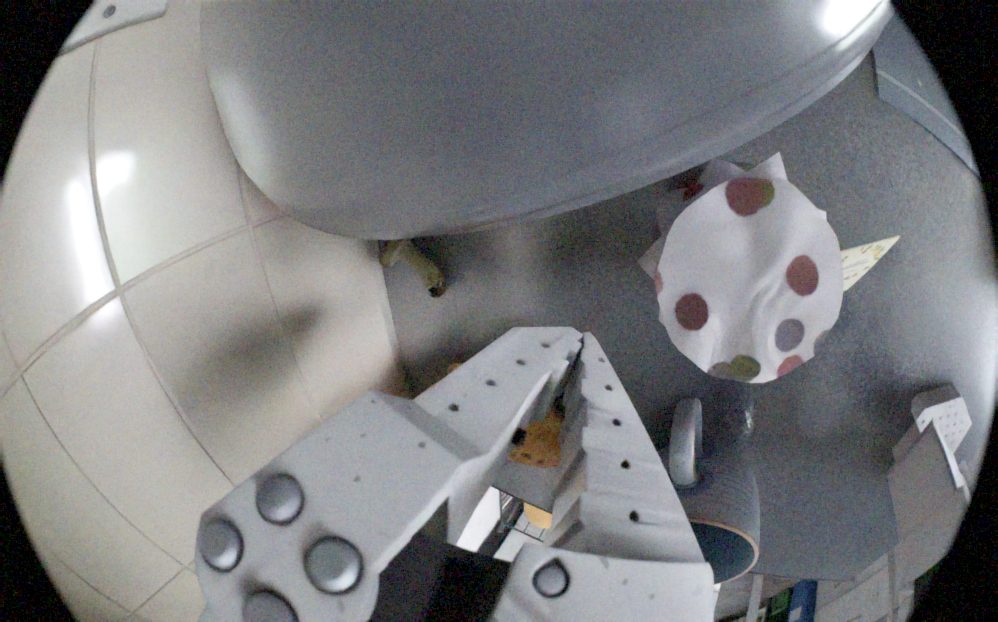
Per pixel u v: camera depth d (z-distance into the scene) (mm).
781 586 1083
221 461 161
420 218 55
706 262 66
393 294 272
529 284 193
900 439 67
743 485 114
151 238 101
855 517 97
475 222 53
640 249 146
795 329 58
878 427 82
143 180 85
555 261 176
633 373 179
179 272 123
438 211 52
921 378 53
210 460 153
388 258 208
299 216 79
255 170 75
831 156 67
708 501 110
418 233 61
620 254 153
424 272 215
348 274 242
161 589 85
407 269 247
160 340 117
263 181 76
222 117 67
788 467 134
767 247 55
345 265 237
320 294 223
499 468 65
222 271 150
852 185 65
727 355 73
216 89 51
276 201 80
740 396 143
